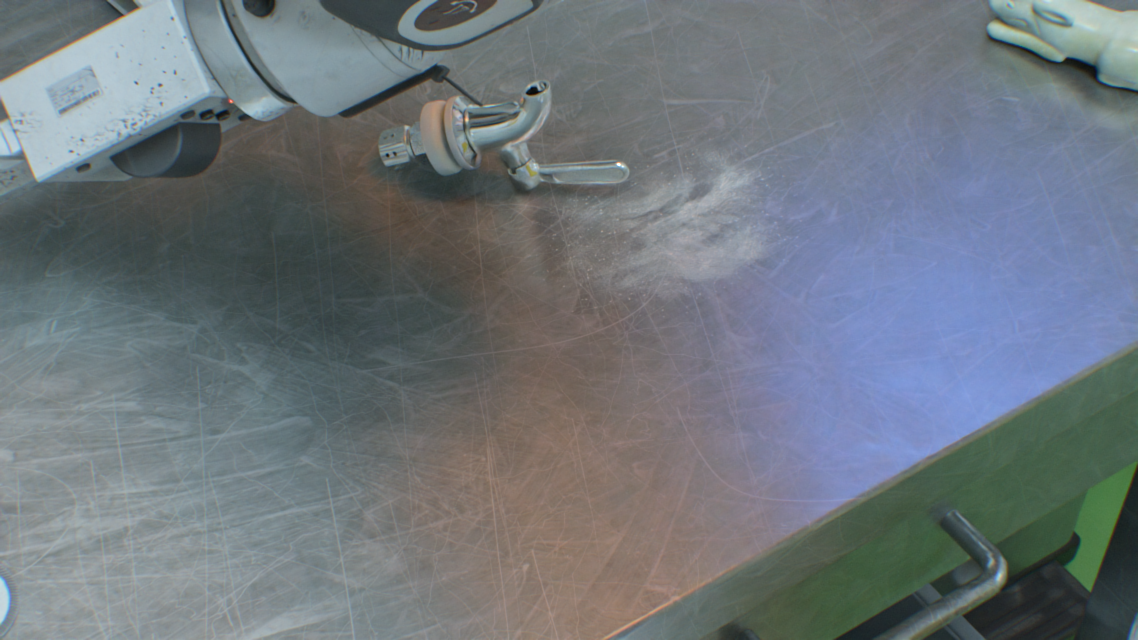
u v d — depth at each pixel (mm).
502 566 1013
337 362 1084
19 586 991
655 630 1009
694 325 1112
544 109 1128
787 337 1111
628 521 1033
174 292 1107
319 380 1076
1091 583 2140
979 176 1191
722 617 1040
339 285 1116
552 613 998
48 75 1007
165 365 1076
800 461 1061
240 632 982
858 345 1110
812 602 1154
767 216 1163
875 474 1059
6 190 1089
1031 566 2108
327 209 1149
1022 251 1158
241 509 1025
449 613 995
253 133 1181
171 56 990
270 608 991
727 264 1139
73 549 1005
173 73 990
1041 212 1177
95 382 1067
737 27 1257
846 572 1155
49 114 1008
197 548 1009
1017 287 1141
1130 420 1246
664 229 1152
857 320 1120
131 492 1027
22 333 1084
